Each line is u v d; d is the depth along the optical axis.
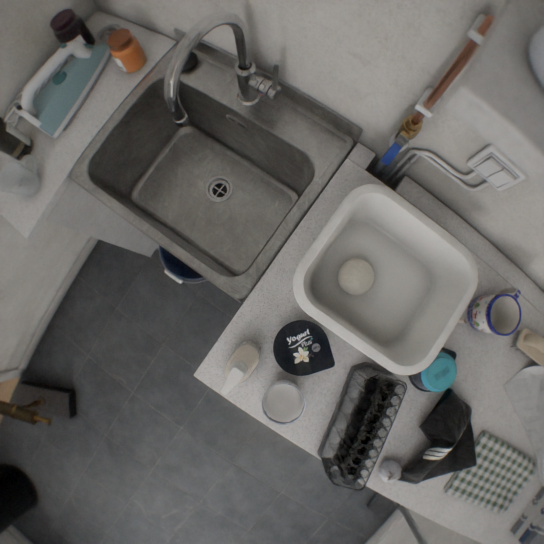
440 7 0.300
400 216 0.615
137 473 1.568
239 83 0.637
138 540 1.552
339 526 1.559
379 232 0.703
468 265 0.585
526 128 0.135
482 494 0.675
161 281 1.603
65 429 1.575
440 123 0.499
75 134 0.715
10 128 0.609
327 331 0.700
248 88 0.650
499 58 0.137
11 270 1.130
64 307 1.598
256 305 0.701
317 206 0.709
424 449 0.690
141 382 1.586
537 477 0.685
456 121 0.469
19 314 1.324
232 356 0.615
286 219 0.705
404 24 0.360
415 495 0.686
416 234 0.632
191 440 1.576
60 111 0.666
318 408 0.694
